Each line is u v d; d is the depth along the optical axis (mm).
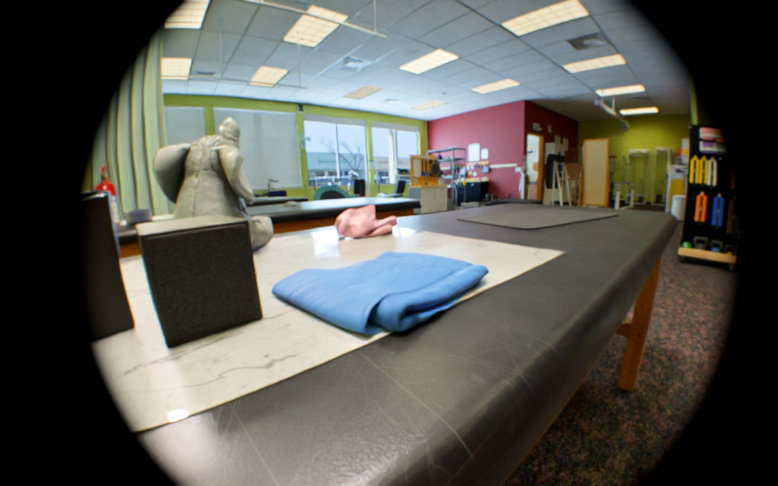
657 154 9388
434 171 7755
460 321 244
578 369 214
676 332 1505
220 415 141
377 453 124
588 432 935
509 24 4119
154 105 1703
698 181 2608
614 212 988
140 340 210
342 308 233
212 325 223
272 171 7813
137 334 219
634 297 361
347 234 629
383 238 620
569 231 639
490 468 136
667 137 9019
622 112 9334
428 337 220
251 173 7456
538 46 4729
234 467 112
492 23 4013
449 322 243
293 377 176
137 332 223
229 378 171
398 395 161
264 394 159
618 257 424
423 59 5505
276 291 297
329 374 179
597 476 757
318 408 150
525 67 5752
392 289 268
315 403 154
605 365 1300
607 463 796
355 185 7703
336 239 625
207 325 220
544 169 9656
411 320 229
